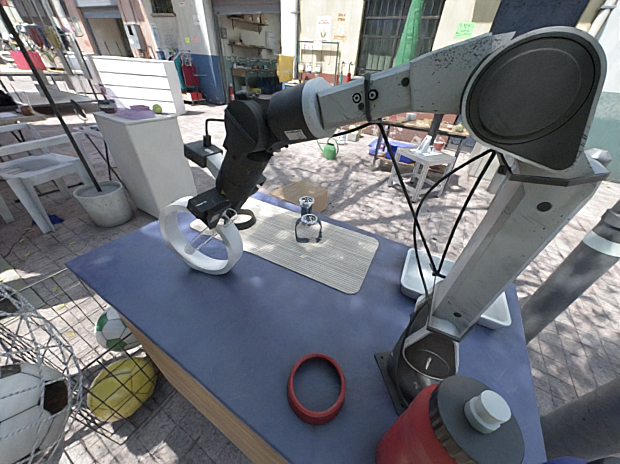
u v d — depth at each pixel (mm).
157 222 681
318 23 4352
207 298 481
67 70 1377
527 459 309
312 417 316
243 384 359
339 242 653
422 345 275
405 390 342
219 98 6508
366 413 339
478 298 230
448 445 170
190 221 695
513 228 185
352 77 4460
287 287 517
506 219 185
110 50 8713
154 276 519
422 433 192
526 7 3105
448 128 2600
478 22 3334
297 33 4621
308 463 293
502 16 3242
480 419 165
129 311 447
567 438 685
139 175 1739
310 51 4661
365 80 190
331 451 304
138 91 4938
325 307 481
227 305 471
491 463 155
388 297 512
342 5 4036
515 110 138
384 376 377
